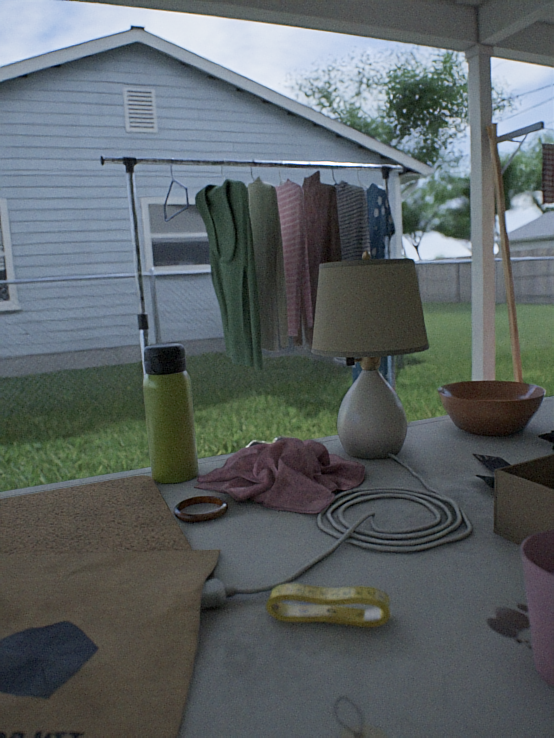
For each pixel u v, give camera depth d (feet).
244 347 7.051
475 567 1.744
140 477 2.760
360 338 2.647
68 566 1.862
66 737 1.130
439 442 3.110
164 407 2.621
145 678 1.308
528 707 1.147
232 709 1.202
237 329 7.218
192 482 2.692
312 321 7.008
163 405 2.620
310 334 7.843
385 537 1.974
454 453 2.899
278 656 1.376
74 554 1.949
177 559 1.877
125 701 1.233
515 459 2.743
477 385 3.556
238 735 1.127
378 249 7.563
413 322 2.699
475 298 10.063
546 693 1.183
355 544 1.939
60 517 2.299
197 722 1.168
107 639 1.467
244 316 6.811
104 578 1.771
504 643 1.365
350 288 2.660
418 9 8.683
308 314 7.009
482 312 9.937
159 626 1.486
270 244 6.867
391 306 2.640
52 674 1.333
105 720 1.176
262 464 2.485
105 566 1.851
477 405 3.023
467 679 1.248
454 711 1.155
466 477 2.541
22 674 1.334
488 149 9.546
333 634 1.452
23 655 1.409
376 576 1.732
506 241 9.380
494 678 1.244
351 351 2.665
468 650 1.350
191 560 1.862
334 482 2.526
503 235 9.377
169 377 2.621
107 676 1.320
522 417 3.027
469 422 3.123
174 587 1.621
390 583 1.686
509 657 1.311
